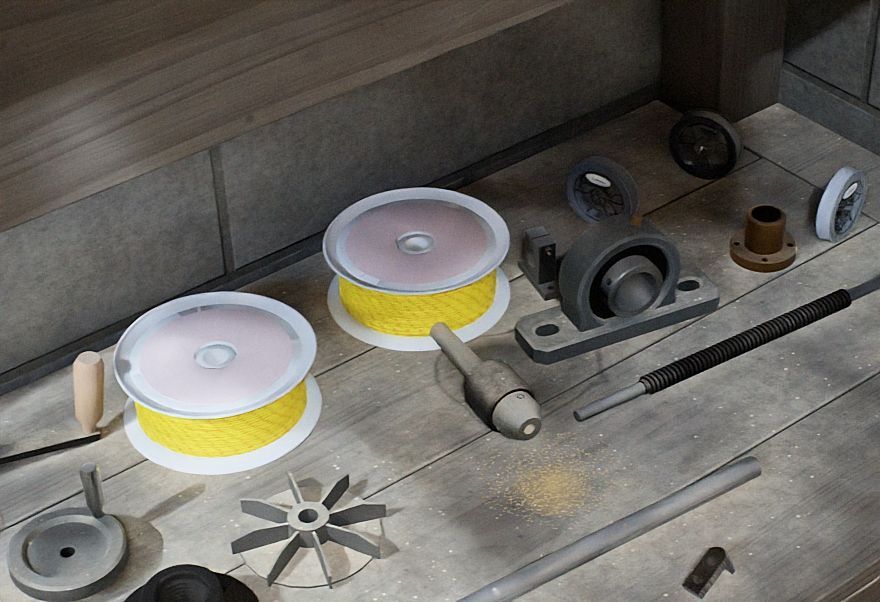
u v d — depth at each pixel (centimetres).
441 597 120.3
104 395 138.1
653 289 139.8
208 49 66.5
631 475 129.3
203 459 131.0
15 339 139.1
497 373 132.3
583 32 162.5
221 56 67.0
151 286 145.1
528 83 161.2
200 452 130.8
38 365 141.7
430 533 125.2
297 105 70.4
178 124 67.3
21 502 128.9
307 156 148.9
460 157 160.3
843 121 171.6
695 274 145.4
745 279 147.6
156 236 142.9
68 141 64.5
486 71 157.2
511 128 162.7
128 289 143.7
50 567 120.7
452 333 138.5
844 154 162.1
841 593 120.8
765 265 147.7
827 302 142.5
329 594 120.9
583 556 121.3
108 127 65.3
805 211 155.2
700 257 150.2
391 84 150.9
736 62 163.3
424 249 143.5
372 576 122.1
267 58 68.4
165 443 131.7
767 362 139.0
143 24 64.2
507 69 158.7
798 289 146.3
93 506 122.5
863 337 141.1
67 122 64.1
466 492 128.4
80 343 143.3
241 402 128.9
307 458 131.8
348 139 150.8
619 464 130.3
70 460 132.3
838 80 169.9
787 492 127.4
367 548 122.9
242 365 132.2
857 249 150.5
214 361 134.8
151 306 146.1
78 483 130.3
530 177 160.6
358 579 121.9
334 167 151.4
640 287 141.0
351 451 132.2
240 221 147.7
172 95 66.4
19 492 129.7
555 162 162.4
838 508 126.0
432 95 154.5
